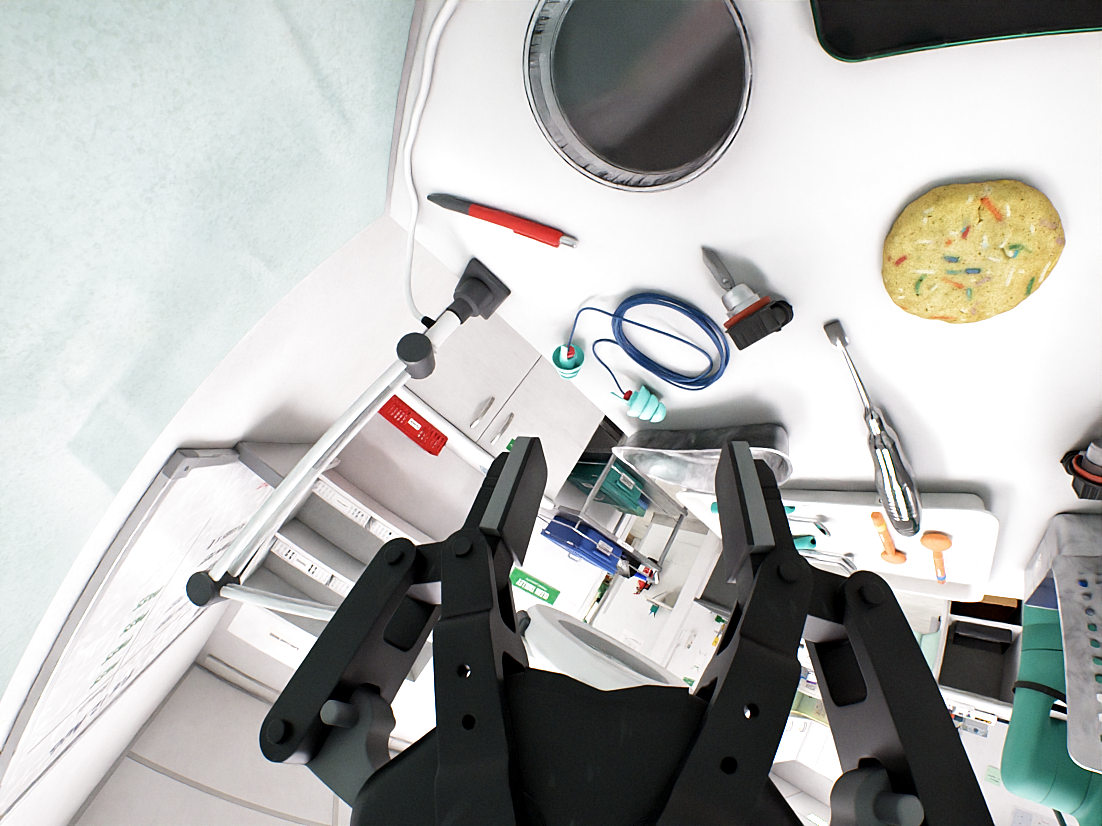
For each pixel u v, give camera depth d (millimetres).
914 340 127
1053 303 69
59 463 92
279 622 915
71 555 118
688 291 196
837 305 143
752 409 247
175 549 286
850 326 147
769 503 78
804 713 3357
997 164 58
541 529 1816
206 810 424
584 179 168
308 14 76
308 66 98
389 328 703
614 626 3021
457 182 214
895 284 108
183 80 59
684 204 151
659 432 343
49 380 72
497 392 1327
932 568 245
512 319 334
